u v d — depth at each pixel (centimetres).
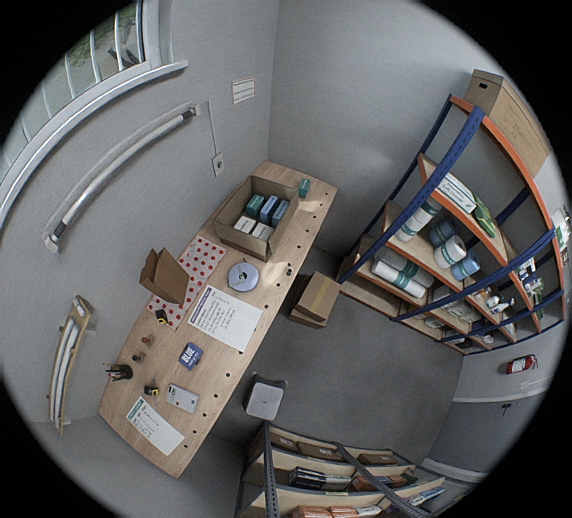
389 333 167.0
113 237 48.8
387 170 95.9
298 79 70.6
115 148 31.5
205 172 81.0
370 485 49.0
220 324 79.9
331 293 136.2
